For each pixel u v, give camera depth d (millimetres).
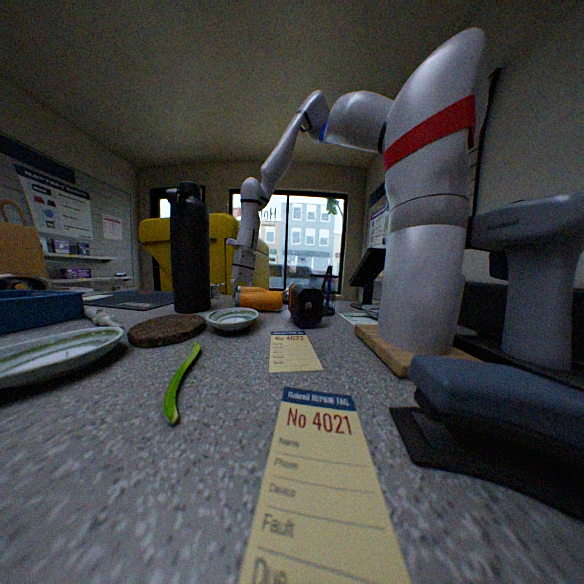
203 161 1785
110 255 1564
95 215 1372
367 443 82
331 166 1804
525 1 506
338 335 246
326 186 1843
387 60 755
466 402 61
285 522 51
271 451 77
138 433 76
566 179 391
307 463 72
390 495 58
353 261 1981
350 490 61
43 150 1044
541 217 117
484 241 163
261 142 1507
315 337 234
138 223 1903
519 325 137
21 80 957
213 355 167
